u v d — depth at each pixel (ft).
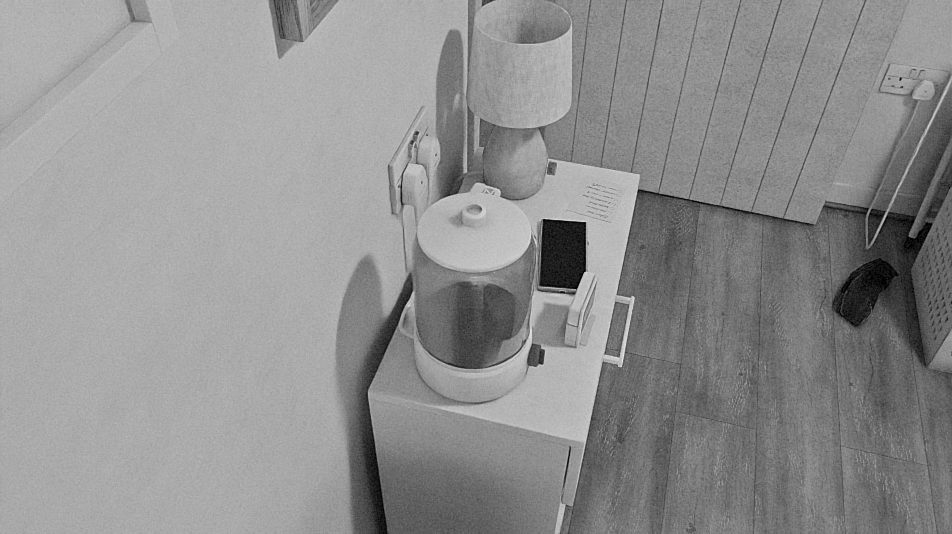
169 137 1.841
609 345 6.825
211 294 2.174
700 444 6.144
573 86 7.660
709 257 7.604
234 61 2.052
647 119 7.664
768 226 7.926
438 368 3.288
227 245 2.207
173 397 2.086
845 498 5.837
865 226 7.928
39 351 1.560
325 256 2.940
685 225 7.921
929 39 6.832
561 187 4.441
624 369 6.646
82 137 1.559
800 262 7.572
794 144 7.379
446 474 3.758
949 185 7.268
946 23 6.706
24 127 1.321
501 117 3.858
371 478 4.208
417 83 3.624
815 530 5.657
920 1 6.641
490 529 4.020
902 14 6.325
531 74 3.699
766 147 7.487
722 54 6.995
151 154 1.787
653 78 7.351
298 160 2.548
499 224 2.988
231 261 2.247
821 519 5.717
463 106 4.569
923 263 7.217
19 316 1.489
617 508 5.757
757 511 5.755
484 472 3.653
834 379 6.601
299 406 2.983
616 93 7.572
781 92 7.072
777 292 7.291
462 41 4.259
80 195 1.587
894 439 6.198
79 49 1.448
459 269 2.879
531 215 4.271
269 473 2.827
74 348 1.661
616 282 3.928
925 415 6.360
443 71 4.010
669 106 7.498
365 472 4.068
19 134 1.307
